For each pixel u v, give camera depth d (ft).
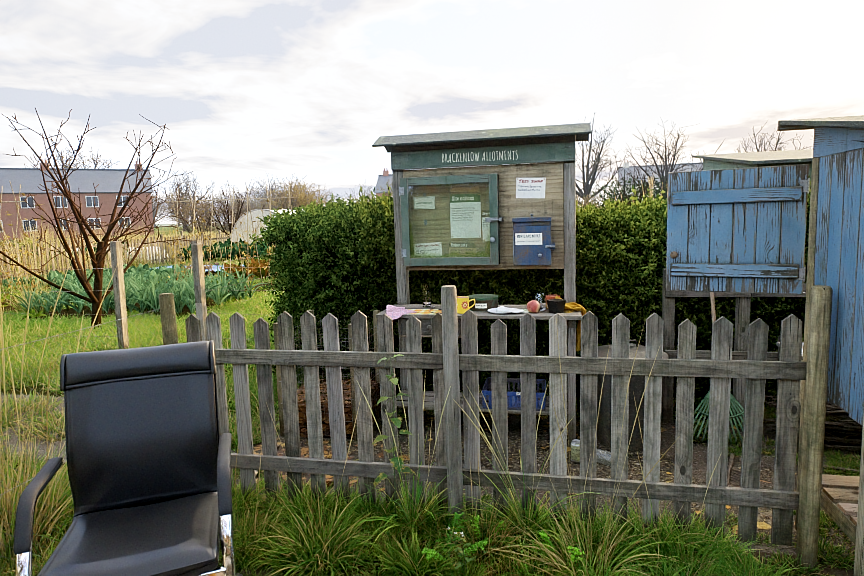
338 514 7.902
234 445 11.652
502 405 8.167
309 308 14.615
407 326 8.341
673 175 8.409
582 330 7.788
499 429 8.220
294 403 8.908
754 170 7.918
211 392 6.674
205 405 6.603
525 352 8.000
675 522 7.824
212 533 5.711
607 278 12.943
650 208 13.438
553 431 8.048
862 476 6.328
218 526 5.893
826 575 7.050
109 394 6.312
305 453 11.279
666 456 10.628
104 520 5.999
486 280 13.792
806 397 7.041
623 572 6.920
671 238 8.523
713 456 7.607
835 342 6.942
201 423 6.548
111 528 5.817
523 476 8.017
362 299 14.791
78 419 6.189
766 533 8.029
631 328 12.968
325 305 15.045
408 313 11.629
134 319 26.401
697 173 8.256
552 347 7.907
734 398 11.073
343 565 7.418
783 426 7.368
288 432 8.995
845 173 6.679
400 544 7.823
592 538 7.664
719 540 7.203
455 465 8.105
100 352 6.374
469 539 7.985
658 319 7.551
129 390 6.388
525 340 7.979
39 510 8.538
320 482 8.670
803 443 7.126
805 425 7.075
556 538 7.472
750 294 11.584
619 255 12.759
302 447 11.603
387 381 8.516
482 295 12.040
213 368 6.652
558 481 8.038
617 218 13.293
